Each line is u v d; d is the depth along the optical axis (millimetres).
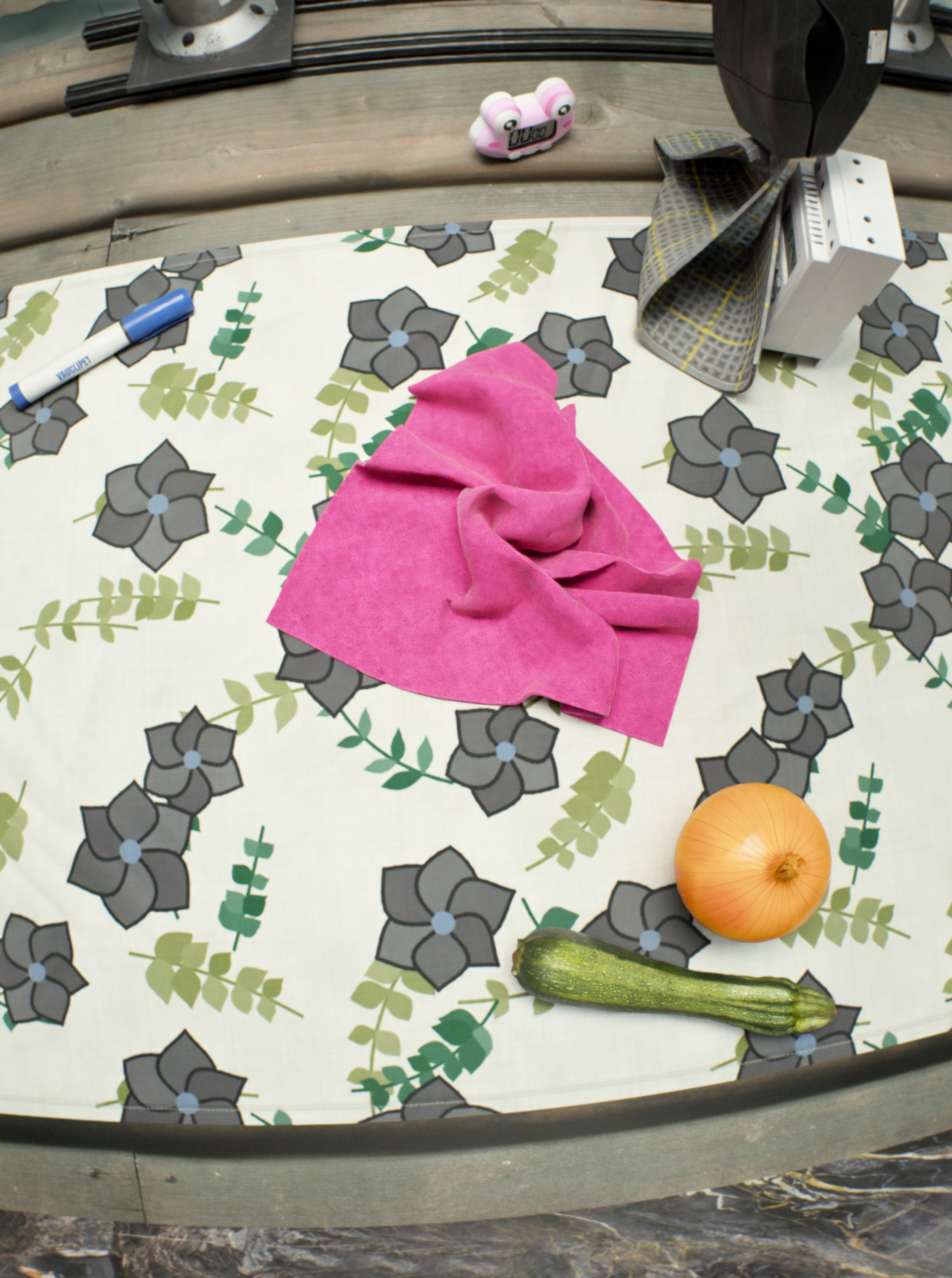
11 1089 377
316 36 533
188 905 402
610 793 415
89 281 481
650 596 413
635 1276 298
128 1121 376
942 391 468
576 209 493
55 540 443
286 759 418
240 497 448
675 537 444
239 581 438
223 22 479
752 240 486
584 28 510
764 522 447
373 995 393
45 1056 382
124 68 529
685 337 469
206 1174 372
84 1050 384
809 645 432
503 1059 387
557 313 474
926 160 514
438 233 487
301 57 503
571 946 367
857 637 433
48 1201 365
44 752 417
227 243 487
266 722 422
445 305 475
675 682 425
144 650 429
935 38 517
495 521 413
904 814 412
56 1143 372
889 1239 285
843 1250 286
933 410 465
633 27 538
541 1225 357
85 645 430
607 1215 359
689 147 467
